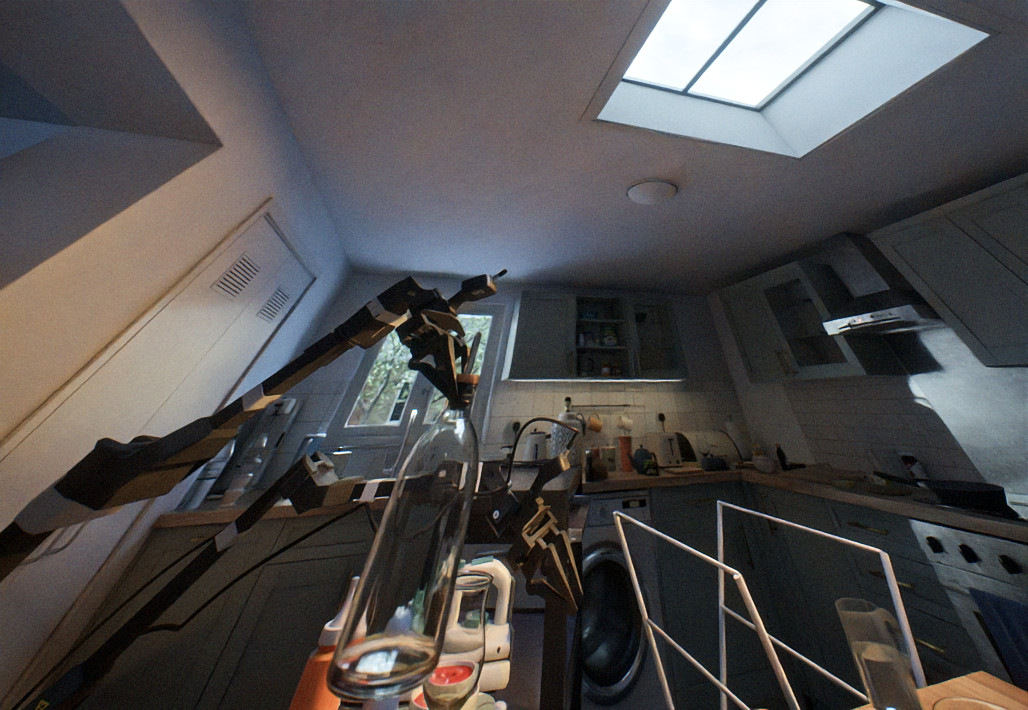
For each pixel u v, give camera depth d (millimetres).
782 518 1777
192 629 1225
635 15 991
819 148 1512
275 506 1468
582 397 2535
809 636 1519
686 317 3338
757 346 2500
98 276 825
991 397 1592
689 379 2863
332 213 1968
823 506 1624
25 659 987
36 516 304
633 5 966
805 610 1561
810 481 1743
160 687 1133
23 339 718
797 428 2343
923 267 1750
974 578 1141
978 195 1626
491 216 2028
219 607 1272
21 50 777
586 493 1832
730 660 1494
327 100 1247
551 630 803
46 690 397
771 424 2519
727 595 1645
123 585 1252
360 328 476
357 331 473
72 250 752
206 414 1456
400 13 976
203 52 895
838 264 2241
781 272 2500
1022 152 1575
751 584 1692
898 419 1869
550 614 821
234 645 1220
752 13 1441
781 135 1723
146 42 764
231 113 1050
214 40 914
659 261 2714
